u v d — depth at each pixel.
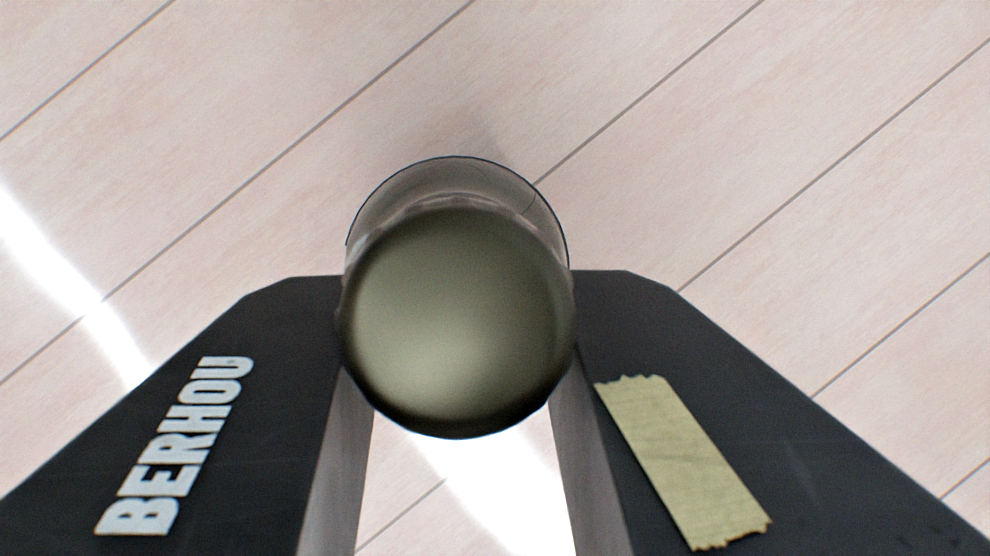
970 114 0.307
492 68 0.295
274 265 0.296
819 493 0.062
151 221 0.292
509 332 0.068
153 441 0.067
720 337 0.084
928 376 0.314
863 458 0.066
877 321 0.311
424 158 0.296
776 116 0.303
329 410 0.071
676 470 0.064
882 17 0.302
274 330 0.084
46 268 0.291
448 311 0.068
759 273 0.307
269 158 0.293
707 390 0.075
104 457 0.066
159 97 0.289
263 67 0.290
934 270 0.311
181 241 0.293
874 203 0.308
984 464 0.319
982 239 0.311
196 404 0.072
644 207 0.302
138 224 0.292
